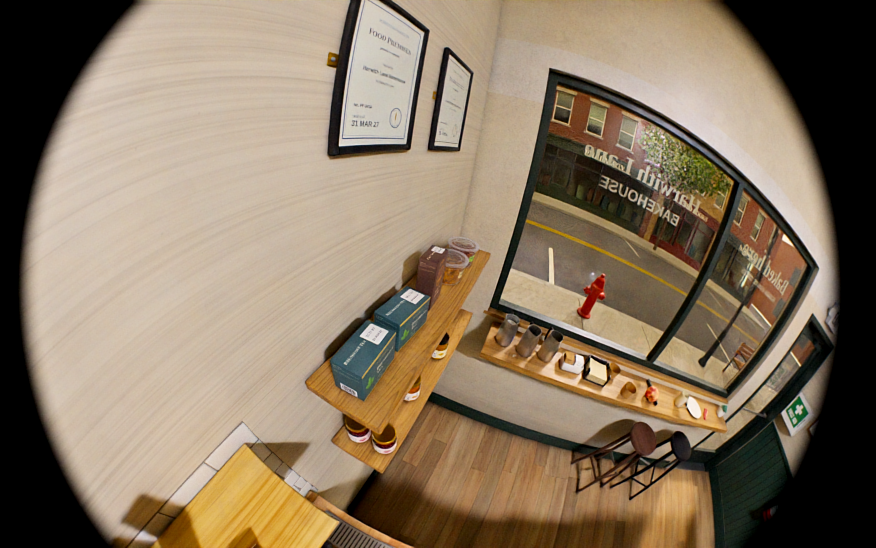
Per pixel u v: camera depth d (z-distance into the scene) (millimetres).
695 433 1023
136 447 101
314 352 469
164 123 94
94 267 68
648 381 1072
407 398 802
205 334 222
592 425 1473
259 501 230
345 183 389
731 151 386
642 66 467
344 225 433
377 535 552
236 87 144
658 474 1267
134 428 106
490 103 884
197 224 178
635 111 631
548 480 1462
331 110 279
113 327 95
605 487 1316
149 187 108
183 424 185
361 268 540
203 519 152
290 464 463
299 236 340
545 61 675
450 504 1311
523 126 883
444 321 681
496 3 524
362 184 432
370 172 439
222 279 233
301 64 195
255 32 115
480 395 1783
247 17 93
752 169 332
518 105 841
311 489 600
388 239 606
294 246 337
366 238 516
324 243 400
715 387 880
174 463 156
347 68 247
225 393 264
